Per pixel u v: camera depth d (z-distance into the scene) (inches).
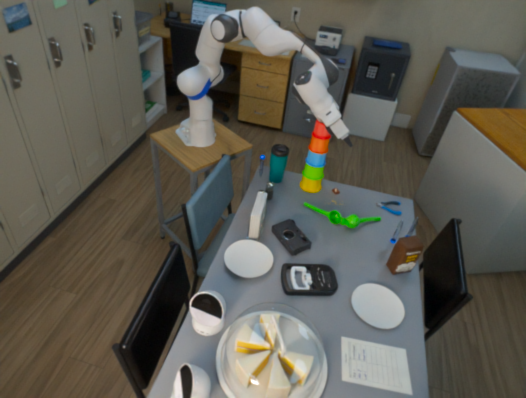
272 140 138.24
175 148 74.30
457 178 98.99
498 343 81.76
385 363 45.04
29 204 84.35
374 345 46.71
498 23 125.18
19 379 67.82
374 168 129.84
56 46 80.80
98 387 67.92
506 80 117.51
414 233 63.05
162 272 48.15
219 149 75.37
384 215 65.93
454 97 123.42
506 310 88.66
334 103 53.36
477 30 127.94
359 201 68.33
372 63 129.13
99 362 71.33
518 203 81.20
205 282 51.83
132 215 102.21
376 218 64.00
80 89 91.66
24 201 82.68
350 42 140.99
